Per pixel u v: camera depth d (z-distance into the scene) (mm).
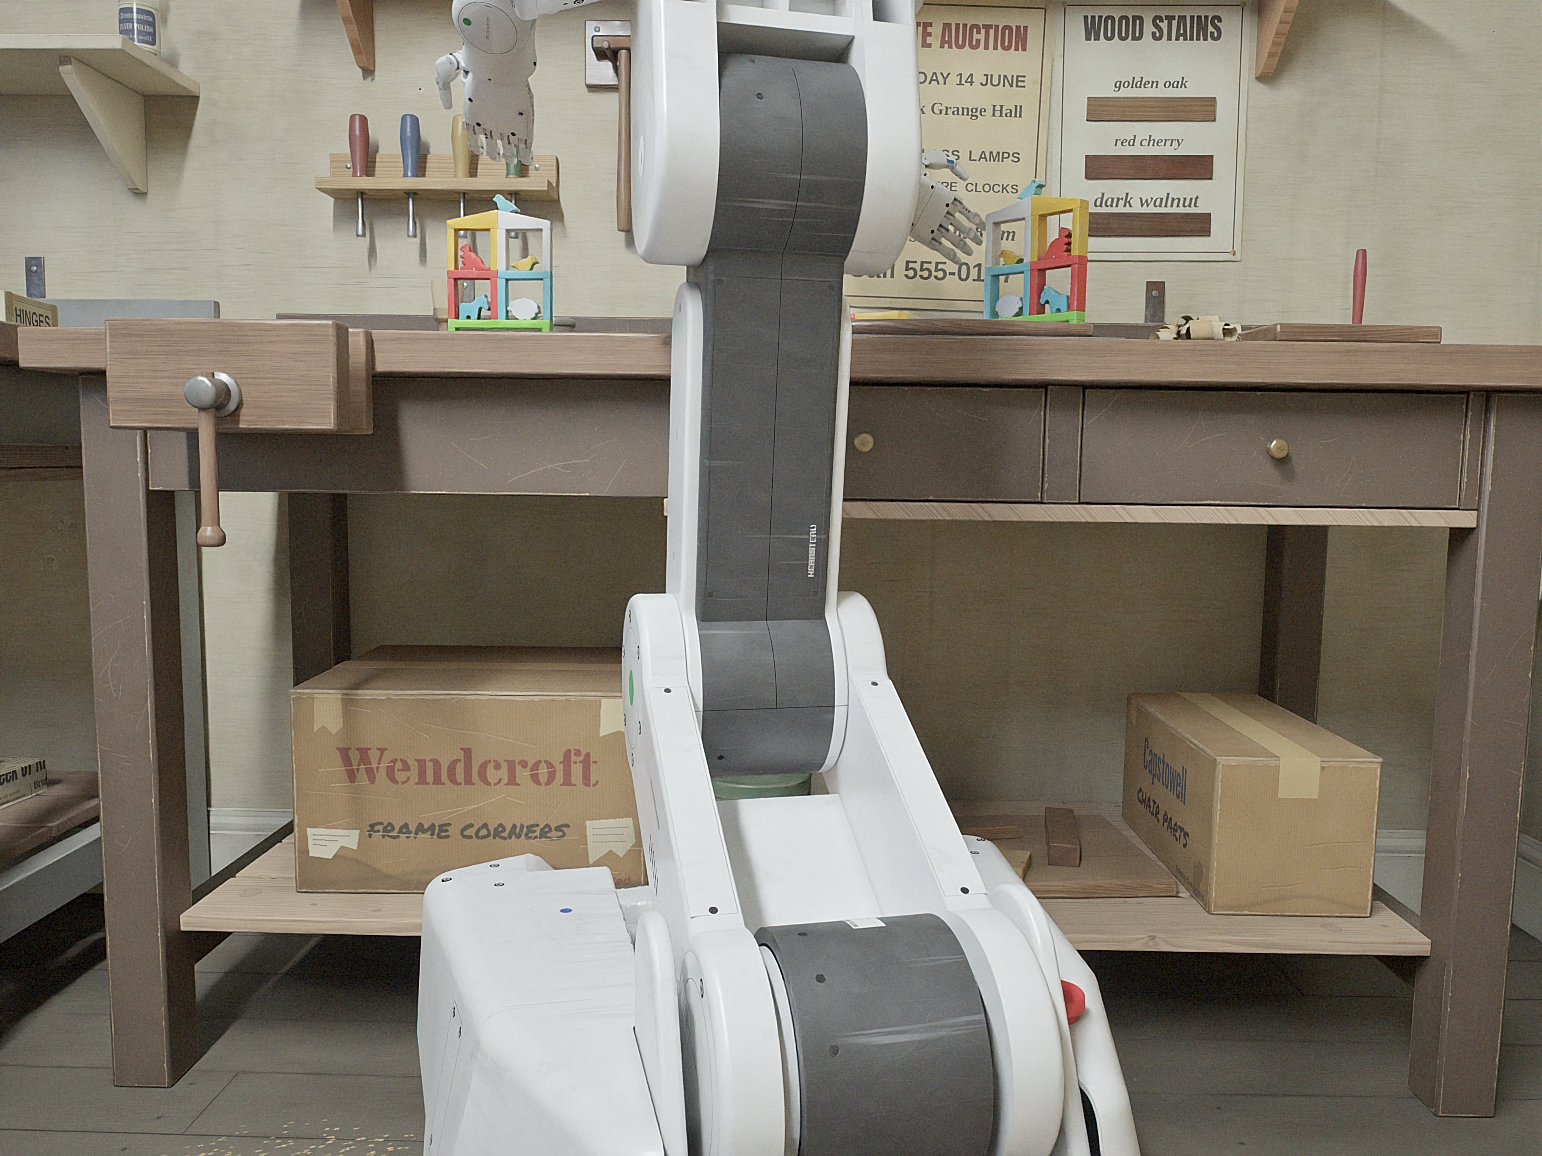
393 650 1756
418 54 1861
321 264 1899
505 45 1195
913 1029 657
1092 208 1864
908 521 1925
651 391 1304
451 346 1254
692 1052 709
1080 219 1413
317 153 1880
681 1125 653
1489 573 1299
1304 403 1293
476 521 1938
